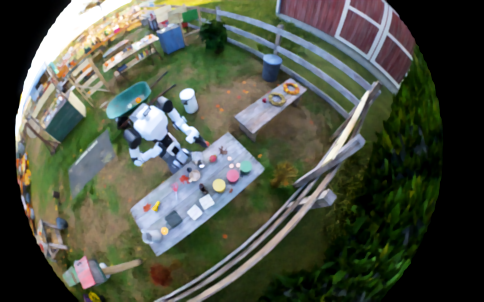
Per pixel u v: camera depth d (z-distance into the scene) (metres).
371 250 0.655
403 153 0.878
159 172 2.376
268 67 2.871
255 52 3.572
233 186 1.521
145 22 5.545
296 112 2.813
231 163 1.630
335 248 1.113
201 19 4.091
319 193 1.120
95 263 0.833
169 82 3.362
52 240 1.278
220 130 2.686
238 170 1.593
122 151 2.586
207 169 1.611
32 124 1.556
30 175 2.293
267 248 0.982
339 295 0.541
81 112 2.962
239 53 3.797
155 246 1.252
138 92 2.656
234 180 1.417
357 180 2.062
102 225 1.939
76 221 1.890
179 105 2.999
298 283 0.835
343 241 1.008
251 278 1.629
